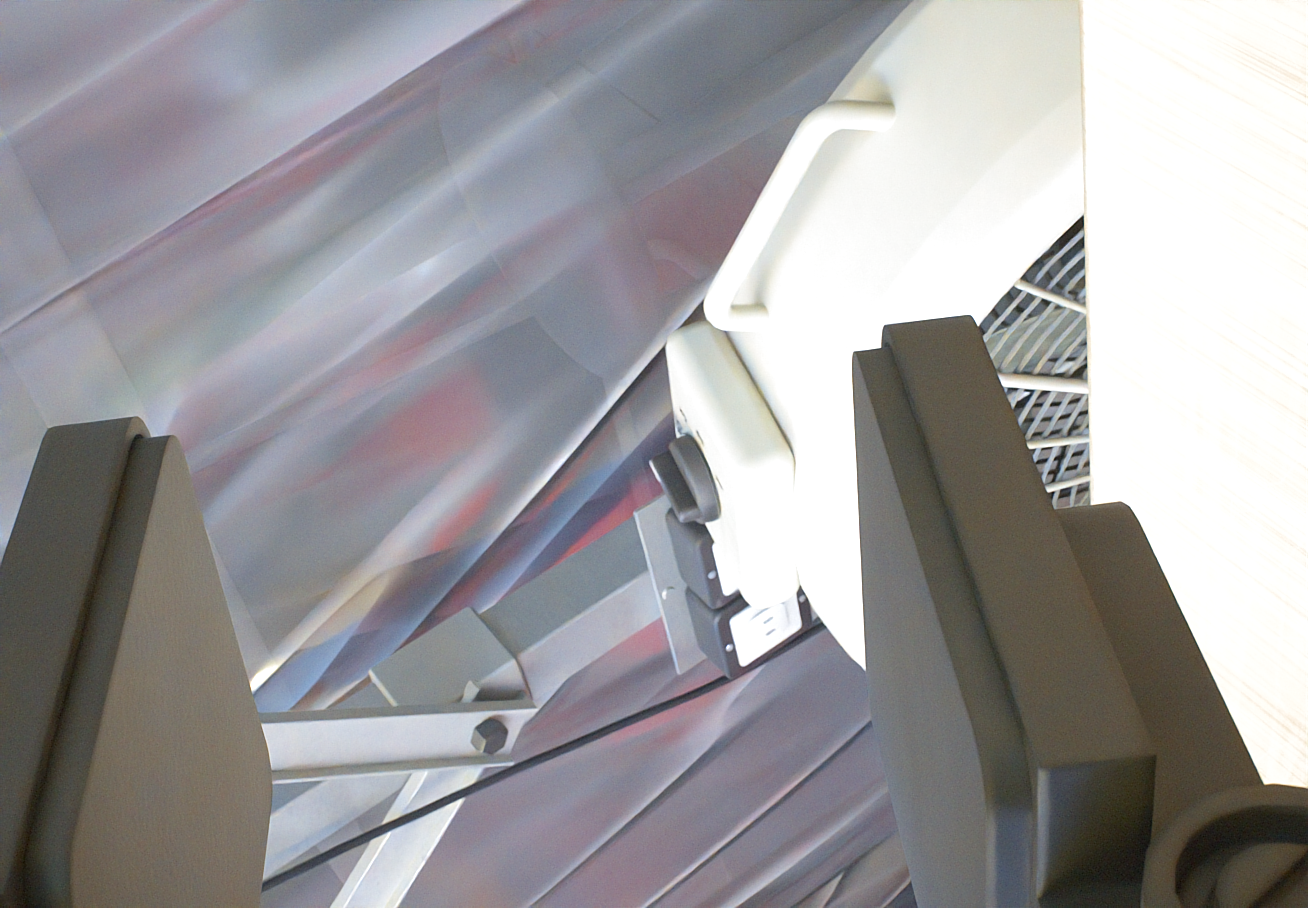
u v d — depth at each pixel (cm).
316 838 121.8
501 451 329.1
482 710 120.6
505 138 154.5
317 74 268.7
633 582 126.5
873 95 81.3
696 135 153.2
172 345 278.9
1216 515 37.9
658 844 421.6
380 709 116.0
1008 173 75.5
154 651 10.4
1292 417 34.0
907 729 11.1
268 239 278.7
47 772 9.0
